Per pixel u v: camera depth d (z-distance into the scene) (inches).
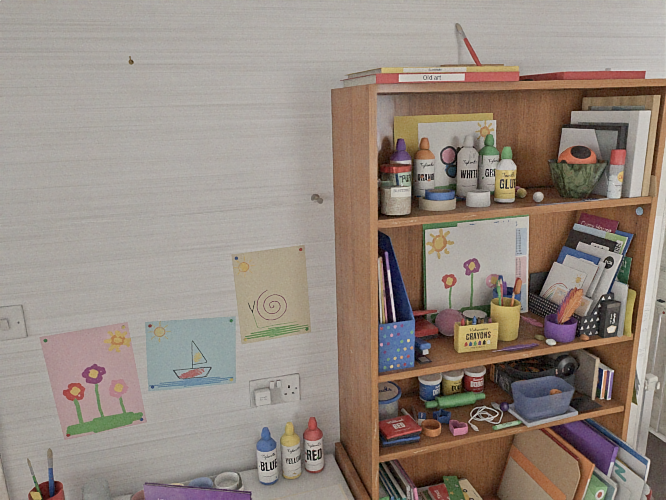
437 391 63.67
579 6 60.71
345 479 61.08
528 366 66.98
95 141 50.50
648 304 73.31
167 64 50.60
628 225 59.00
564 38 61.16
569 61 62.03
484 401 63.73
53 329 53.55
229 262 56.79
